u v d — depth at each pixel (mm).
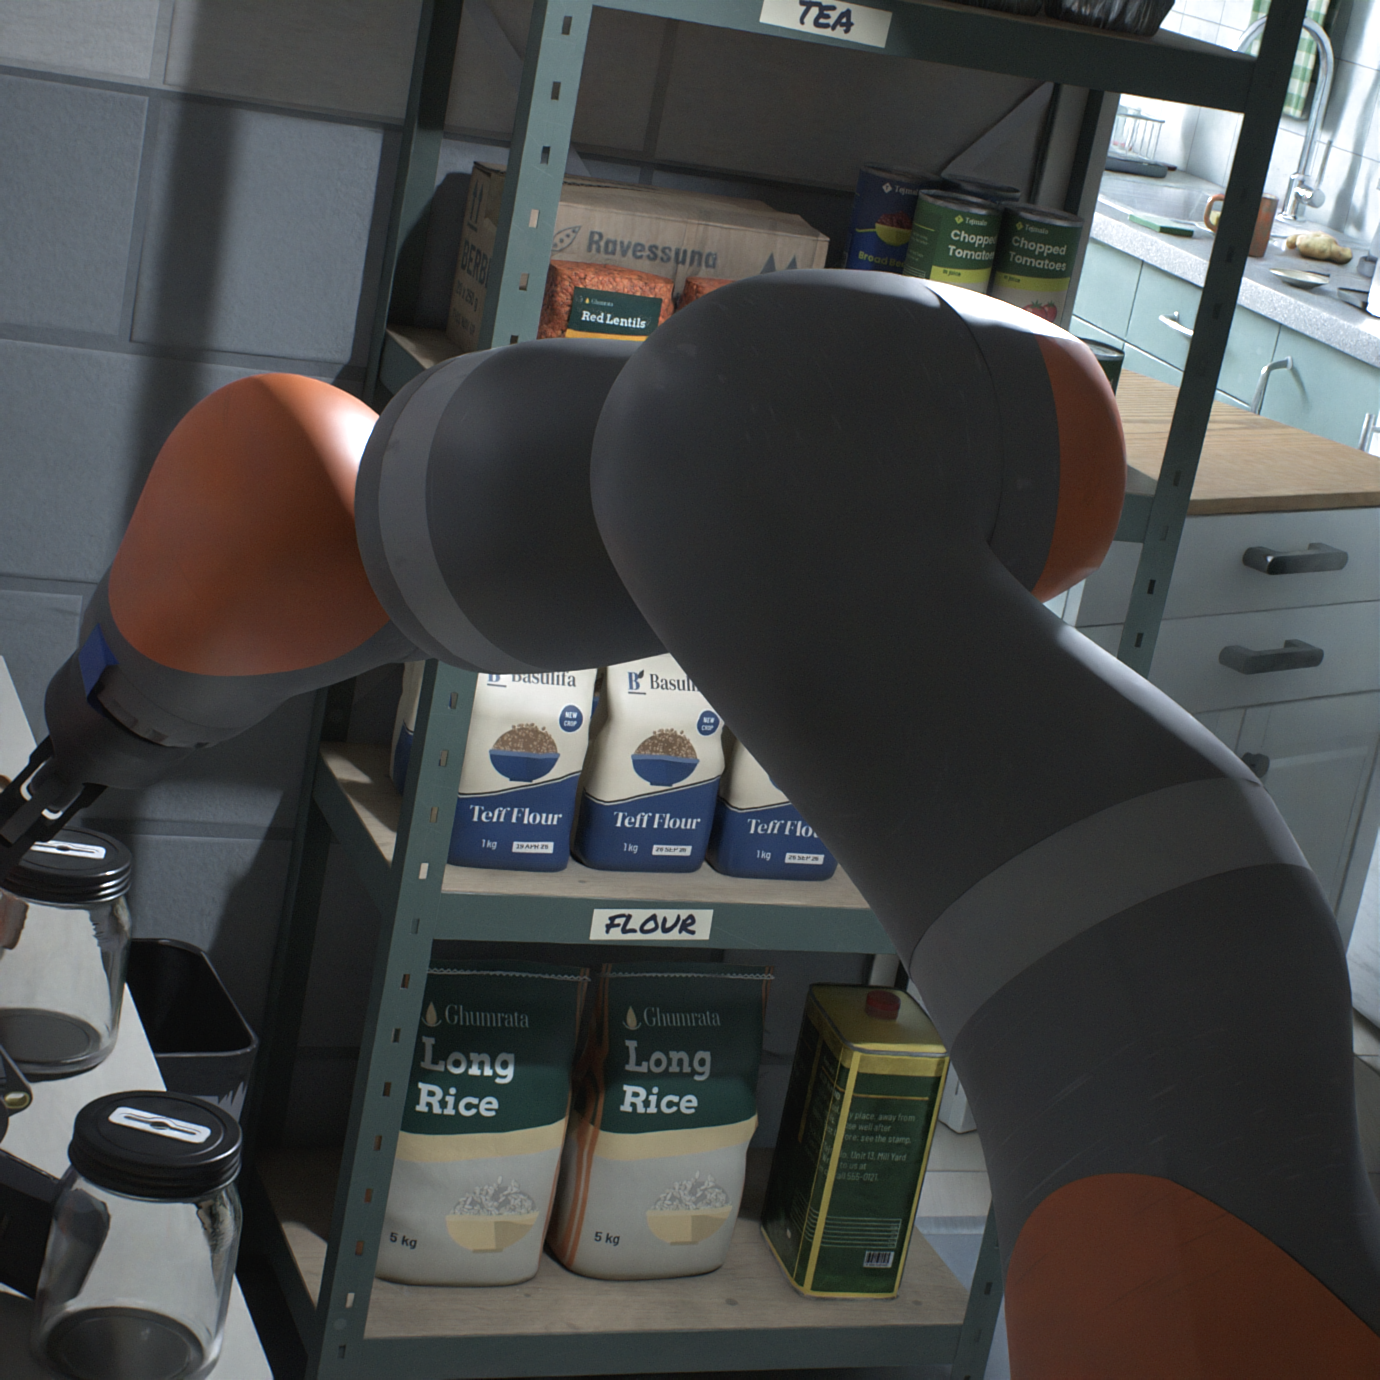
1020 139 2851
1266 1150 876
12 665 2664
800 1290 2822
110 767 1449
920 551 971
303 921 2837
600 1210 2748
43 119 2519
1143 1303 856
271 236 2620
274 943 2845
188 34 2538
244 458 1296
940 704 957
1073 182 2859
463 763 2516
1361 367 4256
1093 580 3372
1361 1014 4200
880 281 1046
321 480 1296
